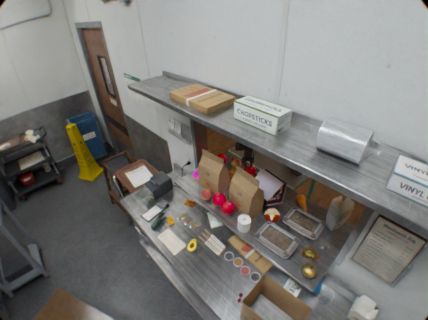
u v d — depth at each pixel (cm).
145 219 175.2
